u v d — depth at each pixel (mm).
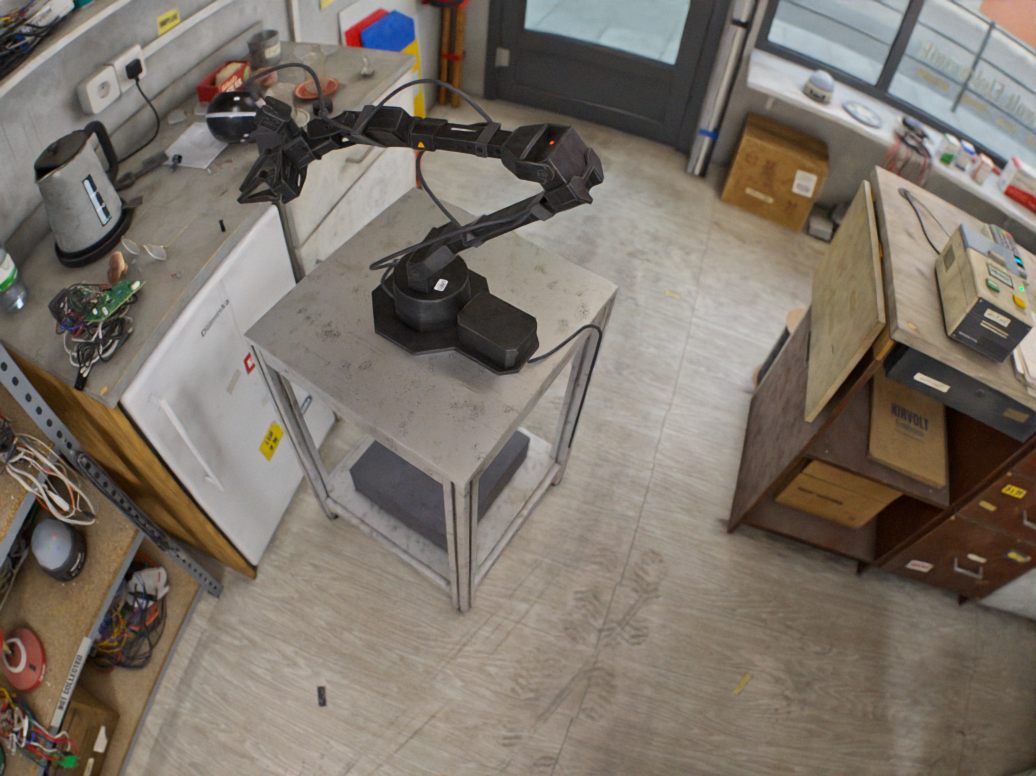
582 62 2535
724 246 2406
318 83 743
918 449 1353
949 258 982
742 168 2391
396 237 1165
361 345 1025
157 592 1344
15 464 754
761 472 1611
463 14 2355
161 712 1314
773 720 1468
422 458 930
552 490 1785
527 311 1093
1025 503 1143
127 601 1300
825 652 1577
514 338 991
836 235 1390
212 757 1278
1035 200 1911
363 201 1448
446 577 1472
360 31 1847
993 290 855
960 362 940
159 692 1343
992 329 880
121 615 1318
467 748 1389
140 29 976
